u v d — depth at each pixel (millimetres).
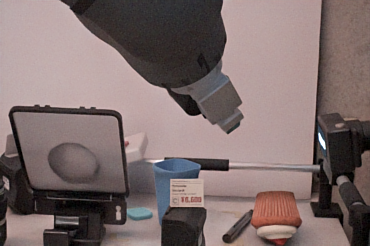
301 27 1289
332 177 1106
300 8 1285
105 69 1311
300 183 1326
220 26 716
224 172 1328
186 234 967
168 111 1317
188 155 1326
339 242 1138
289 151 1319
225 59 1301
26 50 1312
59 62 1313
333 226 1204
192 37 633
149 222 1198
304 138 1315
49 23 1304
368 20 1306
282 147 1318
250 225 1198
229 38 1296
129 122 1323
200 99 752
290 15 1287
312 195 1353
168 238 973
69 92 1319
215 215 1238
